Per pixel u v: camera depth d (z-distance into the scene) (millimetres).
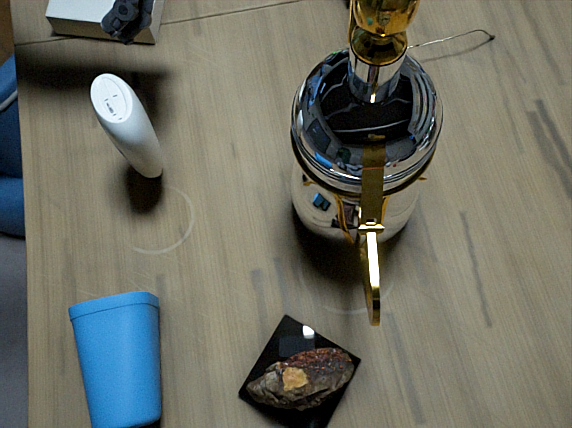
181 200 546
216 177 554
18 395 1365
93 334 443
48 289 519
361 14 284
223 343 497
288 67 598
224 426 473
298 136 379
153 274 521
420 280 512
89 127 577
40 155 567
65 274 523
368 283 410
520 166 549
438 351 489
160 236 534
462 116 571
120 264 525
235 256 525
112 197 549
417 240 525
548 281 509
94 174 559
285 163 558
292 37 611
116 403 432
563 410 472
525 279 510
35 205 548
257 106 582
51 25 606
